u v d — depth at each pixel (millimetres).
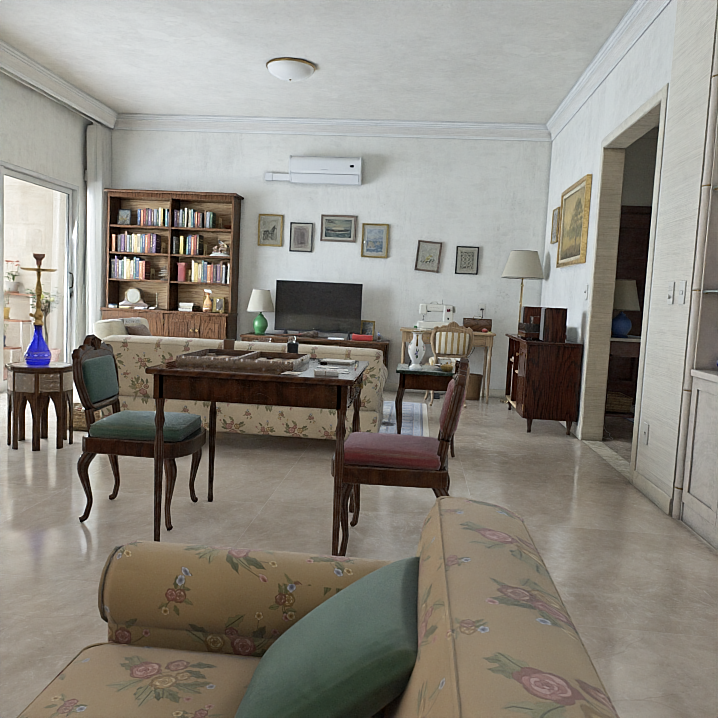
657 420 3808
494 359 7717
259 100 7000
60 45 5665
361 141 7655
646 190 7414
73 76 6494
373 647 868
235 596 1234
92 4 4806
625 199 7442
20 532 2860
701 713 1799
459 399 2606
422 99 6690
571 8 4497
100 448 2943
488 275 7646
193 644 1259
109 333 5574
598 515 3485
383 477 2658
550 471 4368
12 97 6279
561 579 2641
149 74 6321
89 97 7123
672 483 3541
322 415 4458
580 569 2752
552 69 5668
